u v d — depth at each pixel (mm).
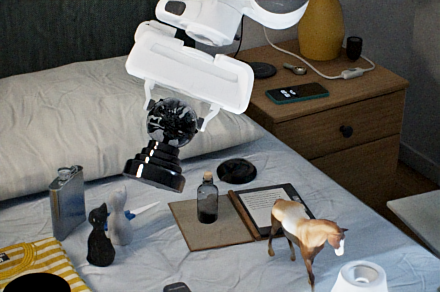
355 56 2513
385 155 2504
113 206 1662
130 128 1873
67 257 1606
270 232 1654
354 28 2800
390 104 2429
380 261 1667
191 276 1618
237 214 1787
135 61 1441
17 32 2136
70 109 1887
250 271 1635
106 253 1621
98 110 1889
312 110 2283
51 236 1713
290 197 1831
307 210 1790
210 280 1609
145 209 1794
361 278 1375
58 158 1796
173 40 1451
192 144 1916
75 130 1845
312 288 1551
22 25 2135
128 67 1441
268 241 1718
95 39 2253
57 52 2213
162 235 1727
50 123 1855
